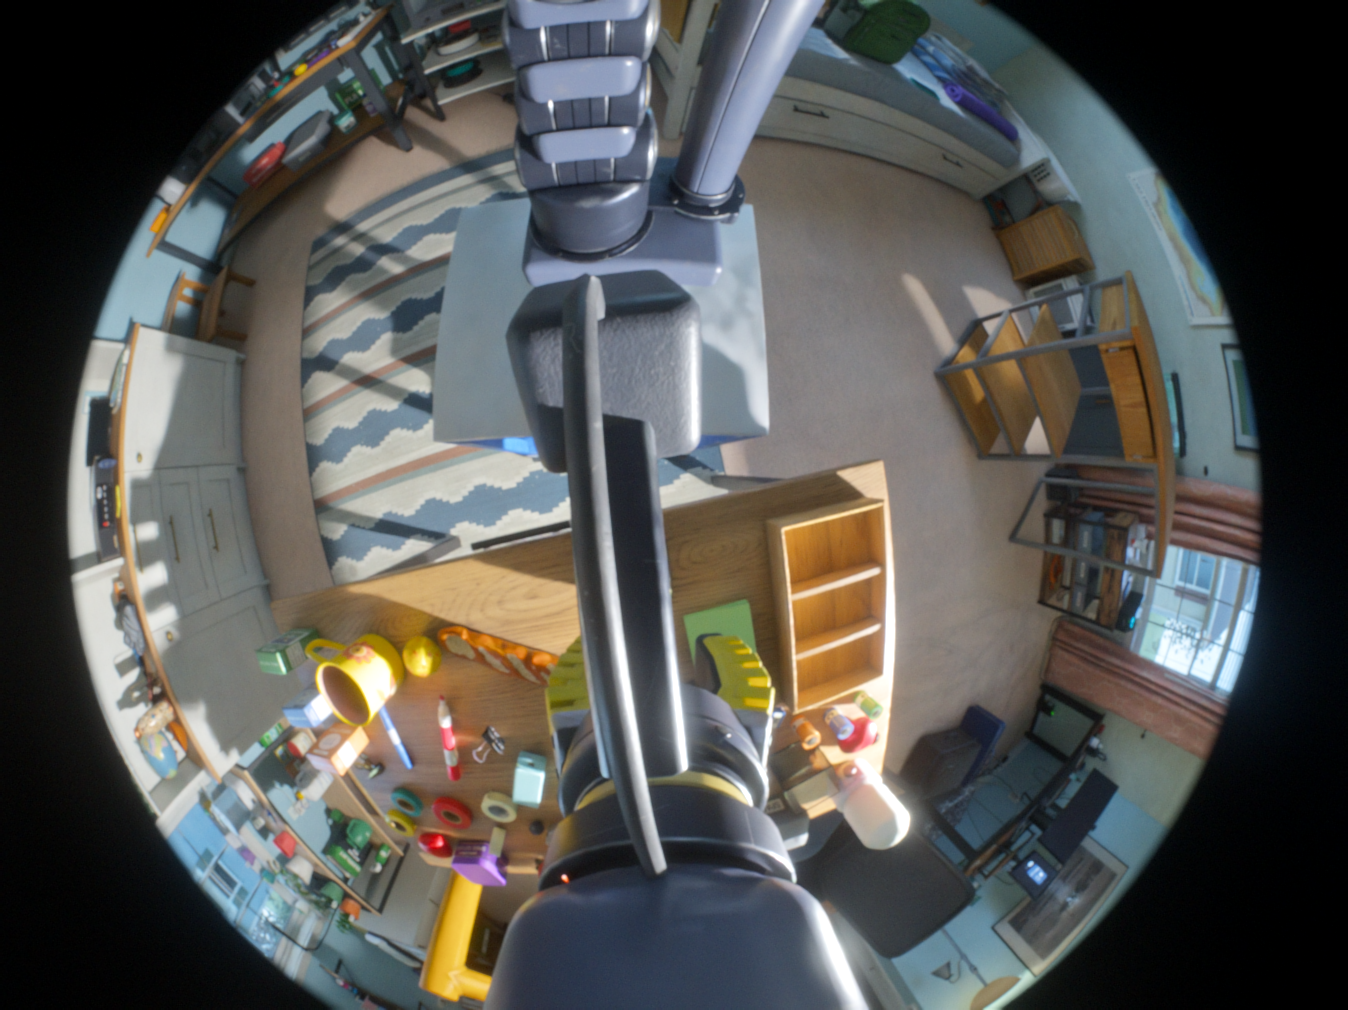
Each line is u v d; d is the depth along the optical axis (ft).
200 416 1.950
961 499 4.345
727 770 0.216
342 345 3.123
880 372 3.979
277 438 3.094
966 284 4.046
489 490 3.579
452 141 2.906
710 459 3.821
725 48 0.313
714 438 2.204
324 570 3.389
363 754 1.273
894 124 2.590
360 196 2.802
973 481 4.353
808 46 1.590
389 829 3.843
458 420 1.447
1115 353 1.334
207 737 1.111
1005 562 4.654
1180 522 1.619
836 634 1.408
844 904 2.016
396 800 1.271
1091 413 3.440
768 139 3.450
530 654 1.274
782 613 1.349
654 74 3.082
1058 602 5.204
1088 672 4.006
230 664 2.019
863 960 3.187
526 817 1.423
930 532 4.311
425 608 1.266
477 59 2.215
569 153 0.511
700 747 0.225
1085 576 3.719
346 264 2.959
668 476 3.787
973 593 4.585
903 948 1.107
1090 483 3.381
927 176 3.771
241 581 2.619
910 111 2.252
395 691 1.279
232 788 1.208
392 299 3.164
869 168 3.653
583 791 0.207
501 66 2.349
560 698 0.337
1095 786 2.263
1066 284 3.074
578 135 0.461
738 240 1.502
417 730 1.309
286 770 2.658
